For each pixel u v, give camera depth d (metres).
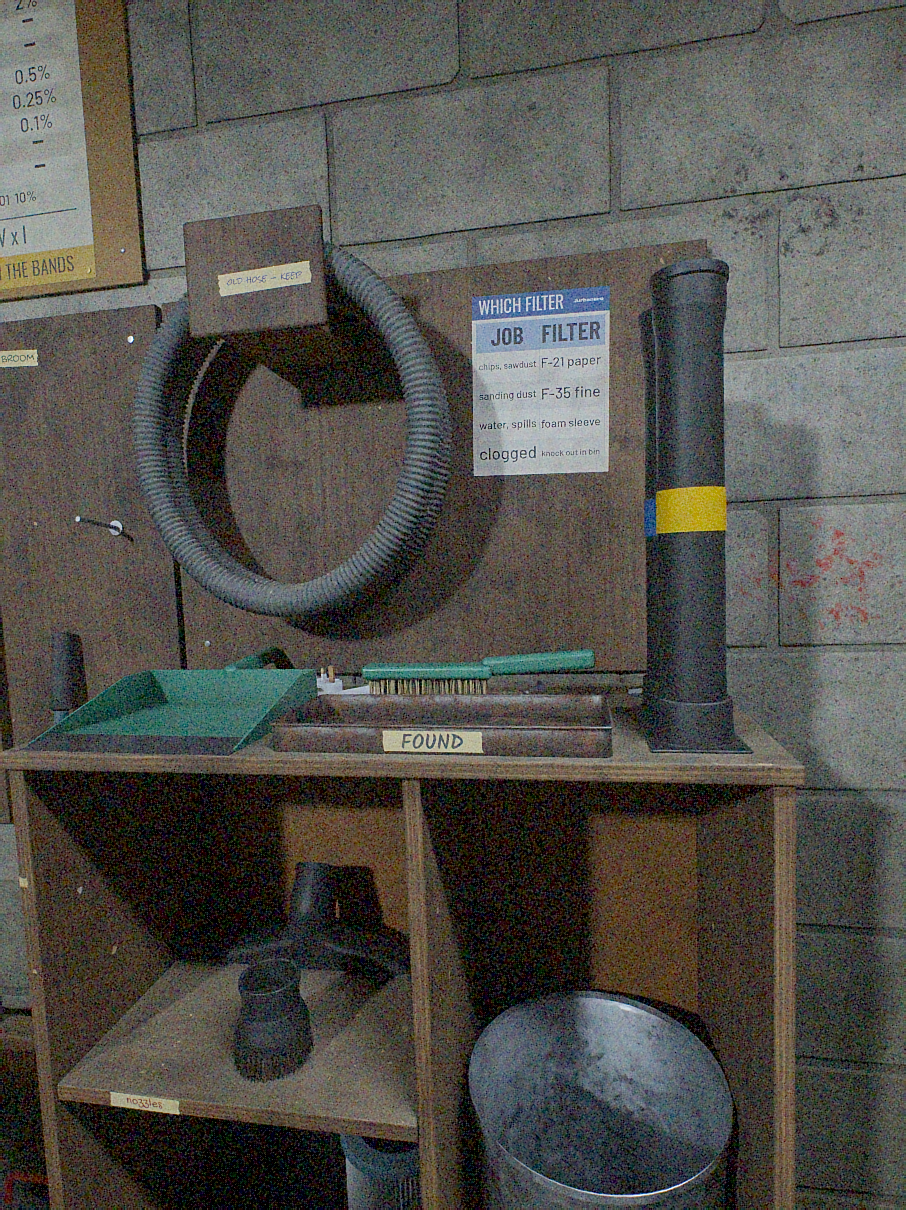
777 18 0.857
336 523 0.993
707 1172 0.675
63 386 1.052
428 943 0.664
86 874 0.802
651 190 0.896
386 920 1.042
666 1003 0.975
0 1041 1.066
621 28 0.885
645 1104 0.922
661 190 0.894
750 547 0.913
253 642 1.033
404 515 0.820
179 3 0.987
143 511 1.047
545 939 0.999
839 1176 0.965
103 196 1.025
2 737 1.129
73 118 1.022
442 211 0.946
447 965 0.759
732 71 0.867
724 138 0.875
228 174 0.996
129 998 0.874
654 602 0.724
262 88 0.976
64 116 1.024
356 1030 0.815
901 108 0.837
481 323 0.930
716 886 0.822
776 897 0.587
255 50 0.973
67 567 1.079
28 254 1.055
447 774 0.620
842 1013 0.945
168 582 1.050
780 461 0.897
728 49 0.866
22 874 0.725
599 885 0.977
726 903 0.770
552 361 0.918
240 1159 1.080
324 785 1.040
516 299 0.919
